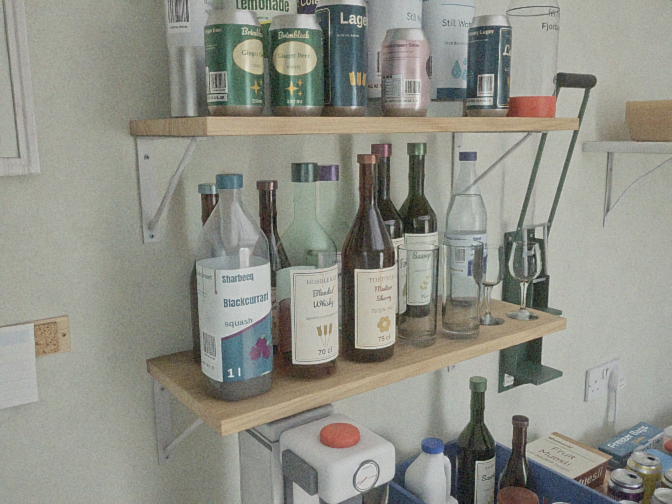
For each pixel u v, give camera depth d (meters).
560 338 1.534
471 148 1.256
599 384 1.651
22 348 0.810
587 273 1.561
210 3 0.802
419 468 1.150
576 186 1.481
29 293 0.816
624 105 1.548
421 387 1.273
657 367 1.846
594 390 1.641
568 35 1.381
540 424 1.538
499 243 1.348
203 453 1.001
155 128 0.778
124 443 0.922
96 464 0.902
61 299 0.841
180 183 0.914
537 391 1.510
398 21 0.952
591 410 1.667
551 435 1.507
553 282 1.483
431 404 1.297
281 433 0.776
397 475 1.214
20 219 0.797
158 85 0.874
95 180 0.844
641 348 1.774
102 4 0.817
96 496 0.909
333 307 0.832
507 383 1.426
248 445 0.845
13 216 0.792
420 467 1.150
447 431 1.339
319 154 1.047
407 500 1.115
